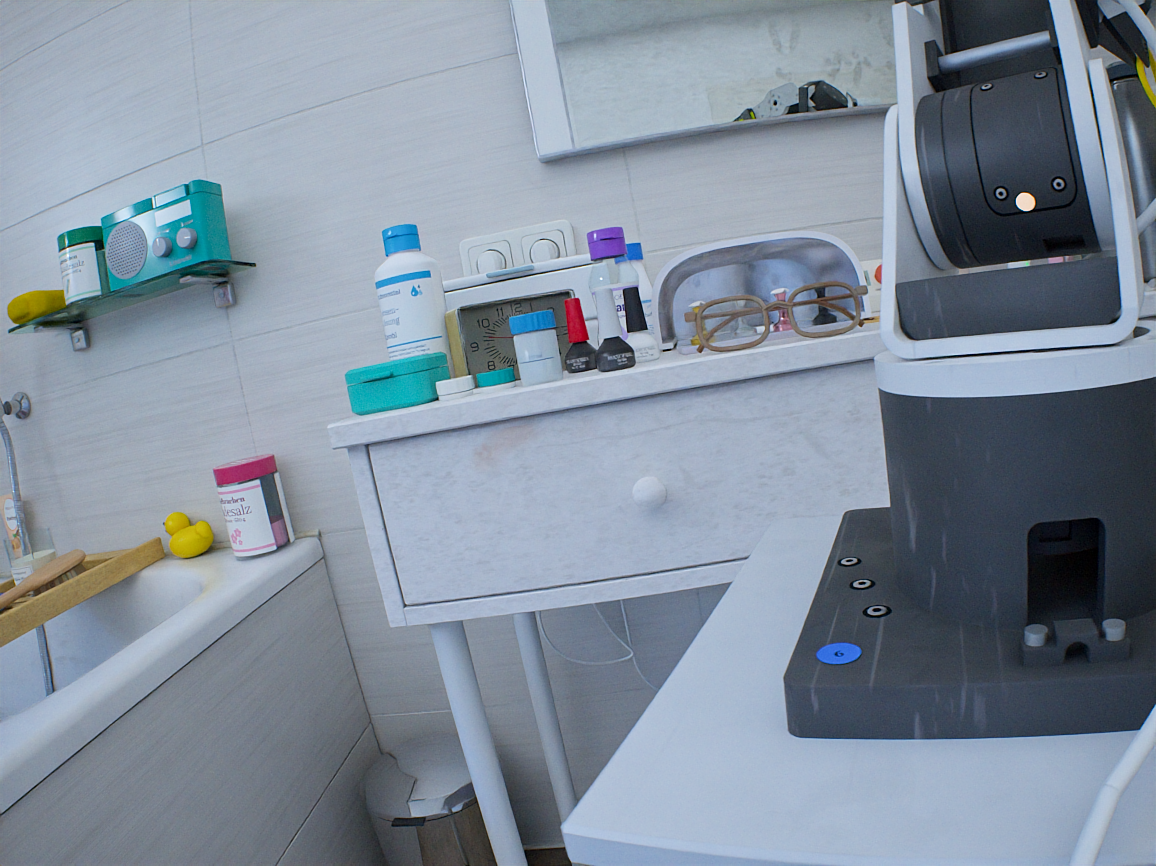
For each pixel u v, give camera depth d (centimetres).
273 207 94.6
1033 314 15.9
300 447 100.1
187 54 91.5
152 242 85.7
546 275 73.9
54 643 100.1
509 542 56.1
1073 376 14.4
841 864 12.2
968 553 16.9
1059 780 12.3
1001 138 17.0
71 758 47.7
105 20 91.1
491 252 90.2
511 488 55.4
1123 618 15.0
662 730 18.3
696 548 55.1
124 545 105.5
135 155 94.6
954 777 13.6
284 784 78.5
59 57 92.6
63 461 104.0
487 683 104.0
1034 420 15.0
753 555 30.3
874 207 88.8
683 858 13.7
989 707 14.4
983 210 18.1
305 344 97.5
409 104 91.0
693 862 13.6
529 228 91.8
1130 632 14.4
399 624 58.1
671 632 100.5
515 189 92.0
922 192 19.0
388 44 89.7
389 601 57.8
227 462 101.4
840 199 89.0
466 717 61.9
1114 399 14.2
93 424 102.4
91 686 53.7
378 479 56.1
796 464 53.5
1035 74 16.7
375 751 105.1
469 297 74.4
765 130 88.3
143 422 101.5
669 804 15.1
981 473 16.2
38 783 43.6
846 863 12.1
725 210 90.5
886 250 18.8
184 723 63.6
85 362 100.7
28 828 40.9
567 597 56.5
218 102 92.5
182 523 100.0
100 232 88.9
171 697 62.6
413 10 88.6
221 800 65.9
